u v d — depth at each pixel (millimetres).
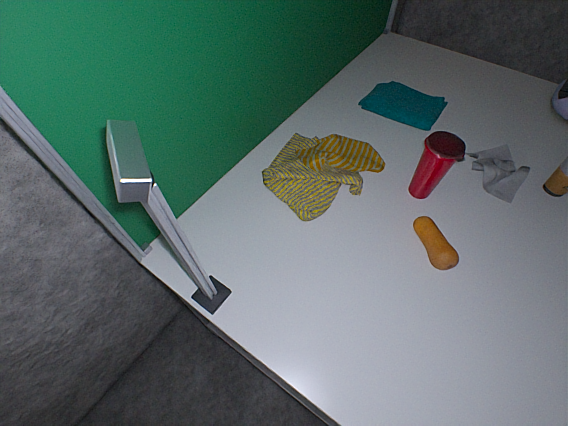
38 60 340
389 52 1185
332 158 771
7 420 790
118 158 253
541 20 1500
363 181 784
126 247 590
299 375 521
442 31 1804
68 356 874
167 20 449
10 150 502
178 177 648
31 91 349
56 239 658
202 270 494
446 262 597
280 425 1098
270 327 569
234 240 680
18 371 743
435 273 634
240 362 1224
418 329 566
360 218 716
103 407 1125
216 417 1111
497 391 504
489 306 591
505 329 565
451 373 522
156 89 494
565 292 607
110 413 1114
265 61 701
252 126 794
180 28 474
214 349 1253
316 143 844
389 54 1176
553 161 832
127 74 439
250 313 585
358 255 659
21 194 551
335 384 513
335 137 836
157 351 1246
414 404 495
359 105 976
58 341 811
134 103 472
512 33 1607
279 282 622
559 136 895
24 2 304
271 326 570
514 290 611
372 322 575
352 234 690
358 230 696
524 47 1617
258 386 1173
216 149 712
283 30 699
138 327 1122
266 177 710
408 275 631
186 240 410
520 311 585
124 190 246
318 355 540
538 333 560
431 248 624
